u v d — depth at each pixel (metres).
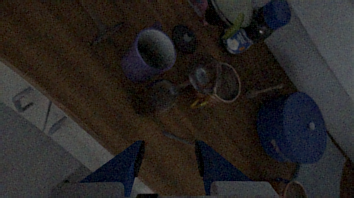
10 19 0.374
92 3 0.446
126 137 0.433
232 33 0.392
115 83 0.440
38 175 1.092
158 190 0.450
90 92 0.413
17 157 1.066
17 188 1.052
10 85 0.578
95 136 0.413
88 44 0.427
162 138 0.474
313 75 0.728
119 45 0.460
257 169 0.613
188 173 0.494
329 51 0.604
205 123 0.545
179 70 0.530
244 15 0.395
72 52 0.409
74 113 0.392
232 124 0.593
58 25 0.406
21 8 0.384
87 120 0.401
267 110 0.629
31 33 0.383
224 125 0.577
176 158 0.484
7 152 1.054
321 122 0.665
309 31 0.596
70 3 0.424
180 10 0.565
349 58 0.593
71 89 0.397
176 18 0.553
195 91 0.488
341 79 0.638
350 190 0.838
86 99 0.407
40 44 0.386
